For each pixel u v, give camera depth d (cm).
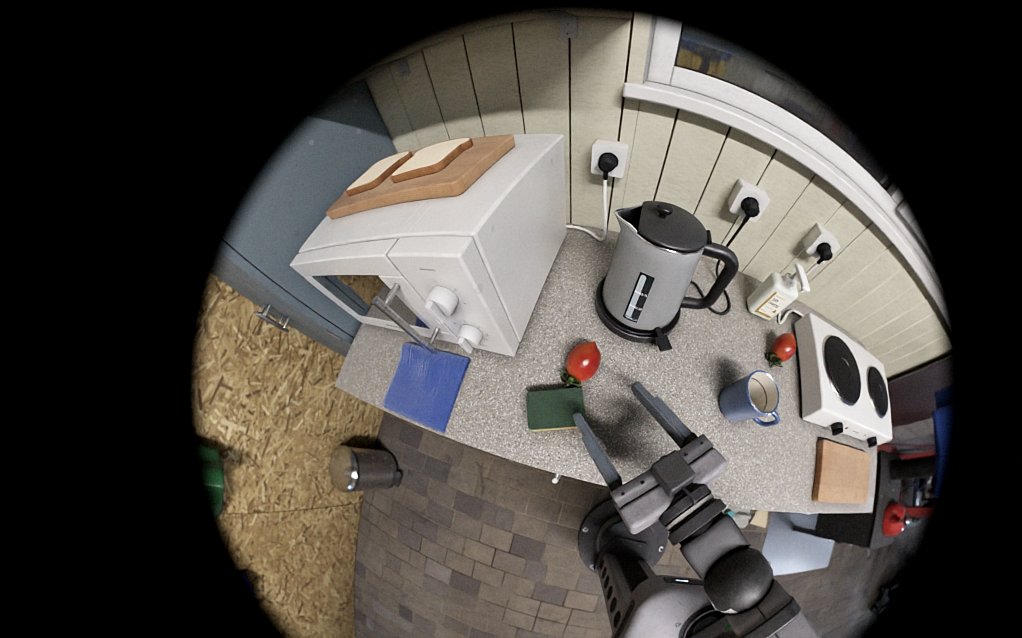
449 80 19.1
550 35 11.8
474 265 22.3
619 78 19.2
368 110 18.9
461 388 43.5
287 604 36.8
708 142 26.2
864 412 33.9
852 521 64.1
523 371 44.4
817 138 16.6
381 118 23.4
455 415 42.0
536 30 10.7
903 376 42.3
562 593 103.0
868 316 39.2
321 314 35.9
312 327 42.3
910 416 56.3
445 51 12.2
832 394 35.3
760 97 16.2
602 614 98.7
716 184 34.1
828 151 17.4
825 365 36.9
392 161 23.0
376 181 21.6
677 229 26.3
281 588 37.9
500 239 25.2
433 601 97.5
